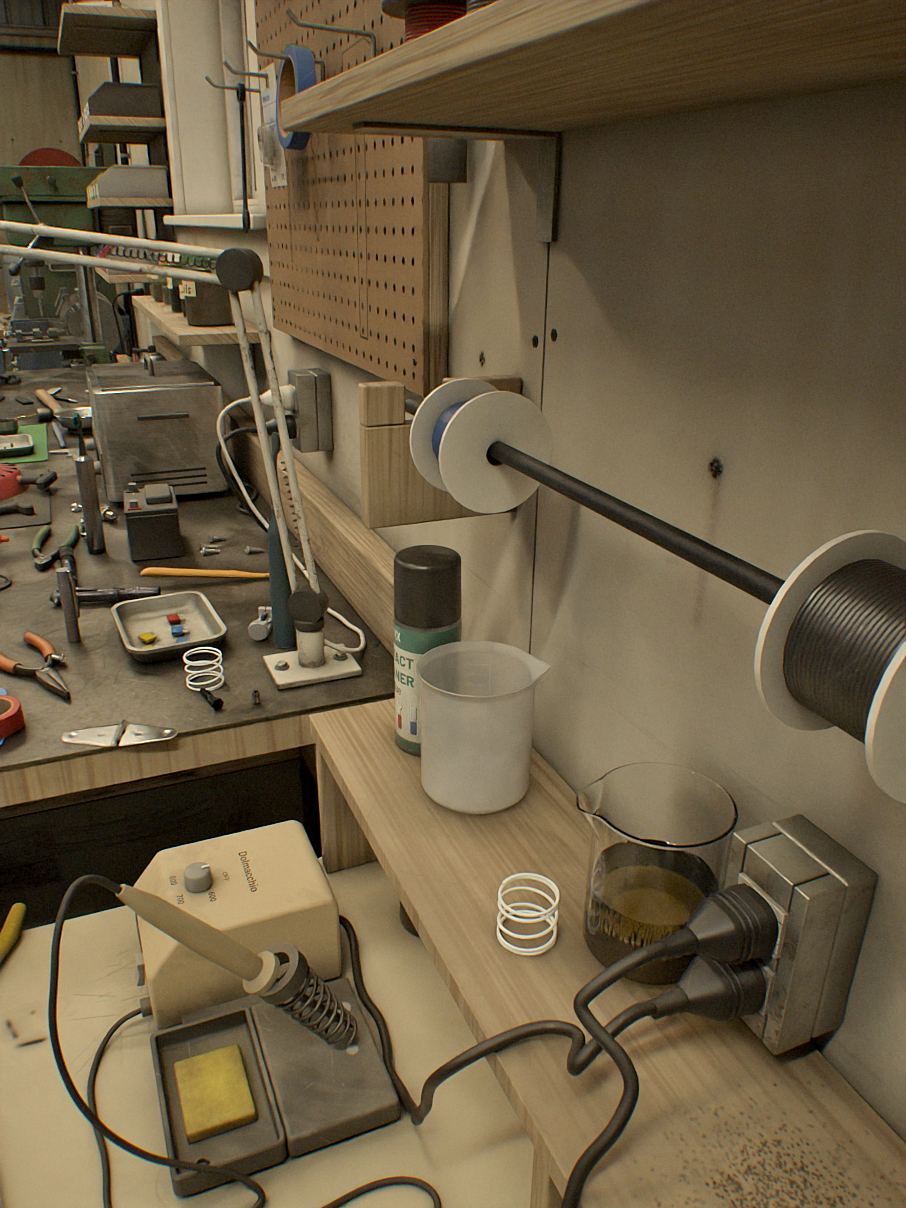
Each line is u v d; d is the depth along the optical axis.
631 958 0.428
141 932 0.712
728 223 0.472
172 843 1.022
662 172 0.515
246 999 0.709
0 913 0.969
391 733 0.792
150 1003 0.692
